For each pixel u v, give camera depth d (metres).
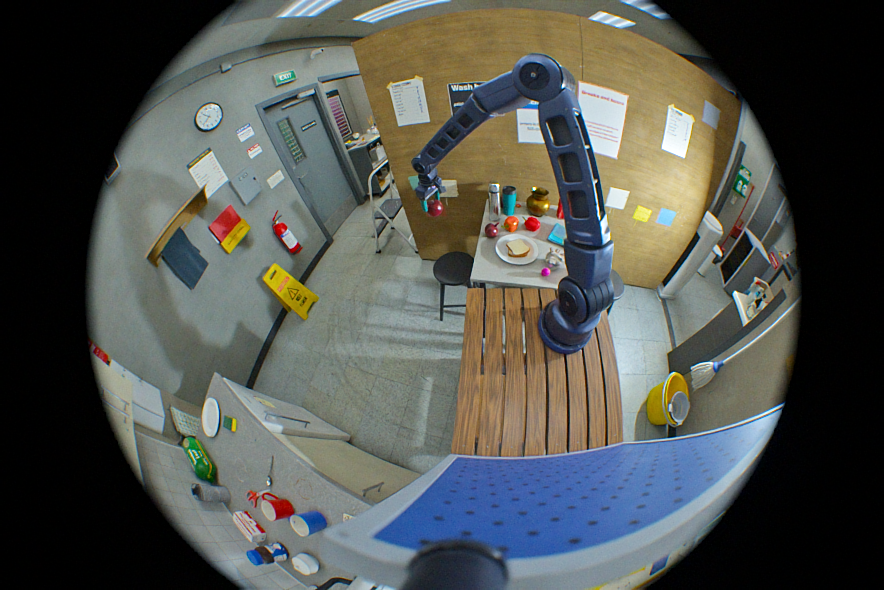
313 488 0.417
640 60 0.280
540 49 0.504
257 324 1.699
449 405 1.354
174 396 0.649
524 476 0.265
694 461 0.072
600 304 0.456
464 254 1.505
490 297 0.812
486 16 0.410
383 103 0.955
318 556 0.240
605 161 0.886
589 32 0.303
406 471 0.957
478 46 0.580
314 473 0.451
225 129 0.839
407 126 1.079
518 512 0.124
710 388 0.523
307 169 2.051
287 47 0.837
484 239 1.142
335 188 2.607
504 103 0.343
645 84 0.381
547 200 1.101
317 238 2.421
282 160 1.605
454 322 1.721
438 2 0.922
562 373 0.600
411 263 2.177
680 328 1.202
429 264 2.127
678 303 1.336
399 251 2.316
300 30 0.707
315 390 1.529
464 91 0.828
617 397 0.502
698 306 1.228
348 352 1.705
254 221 1.516
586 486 0.158
